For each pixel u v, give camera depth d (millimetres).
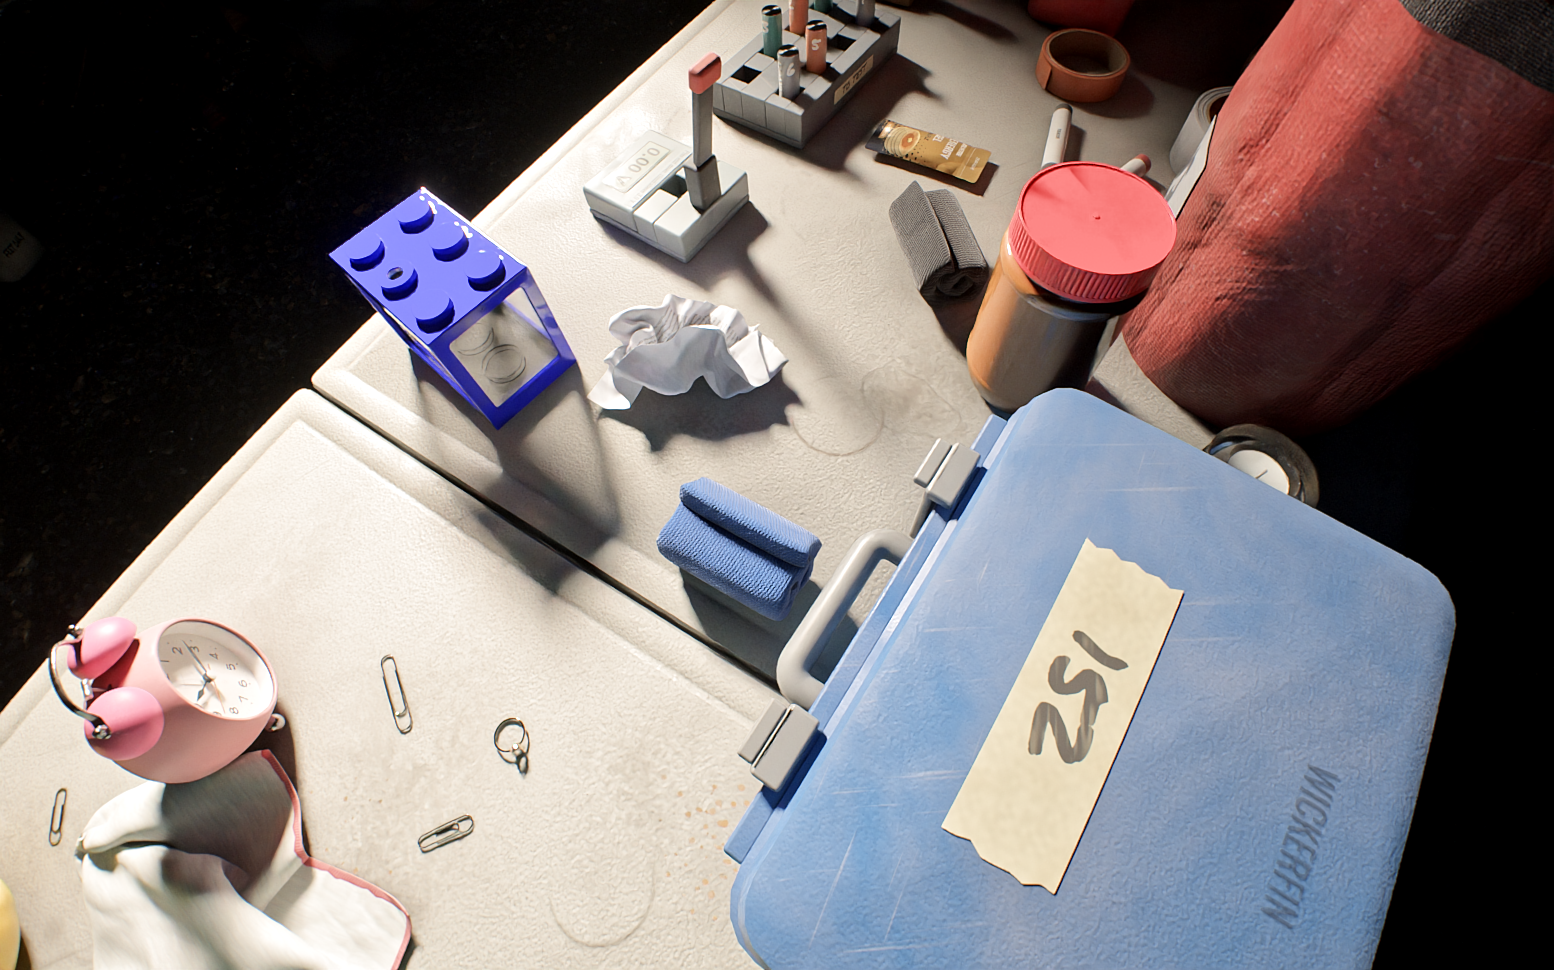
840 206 559
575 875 346
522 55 1922
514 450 463
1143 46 654
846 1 639
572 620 408
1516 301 301
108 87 1991
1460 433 1277
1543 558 1141
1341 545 282
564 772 369
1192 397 448
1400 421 452
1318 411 398
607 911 338
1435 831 963
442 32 2006
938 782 247
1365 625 266
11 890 341
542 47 1940
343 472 460
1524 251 269
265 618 413
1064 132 572
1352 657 261
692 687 389
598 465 456
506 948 331
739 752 274
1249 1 692
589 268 537
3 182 1650
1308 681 258
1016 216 352
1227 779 243
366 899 340
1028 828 238
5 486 1321
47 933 331
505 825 357
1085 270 326
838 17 626
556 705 386
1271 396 401
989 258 529
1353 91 267
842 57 596
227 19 1998
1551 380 1316
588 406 478
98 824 342
